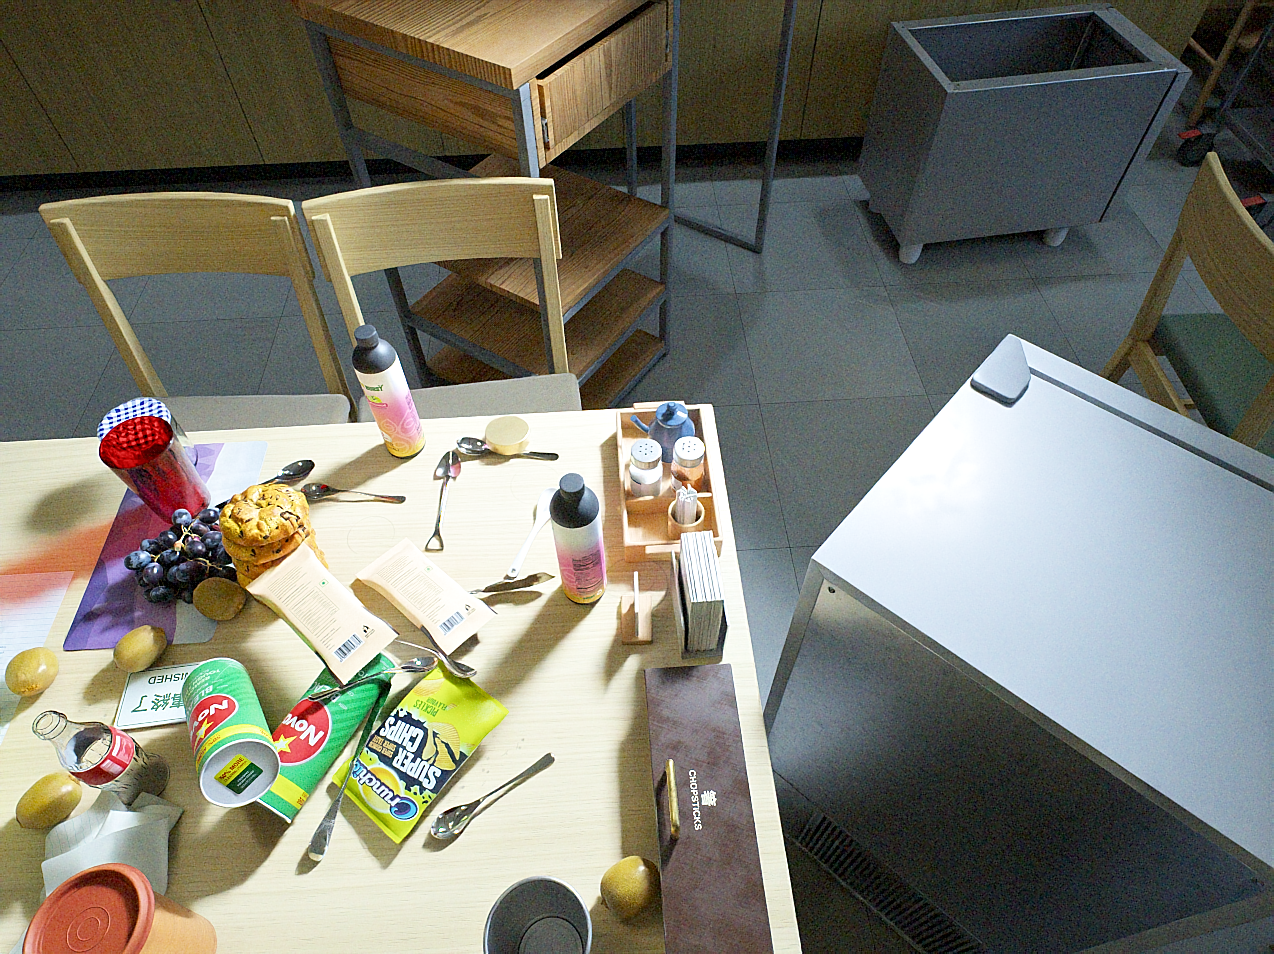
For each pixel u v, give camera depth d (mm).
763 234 2449
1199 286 2374
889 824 1102
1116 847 771
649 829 794
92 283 1410
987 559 821
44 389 2184
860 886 1333
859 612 827
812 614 895
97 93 2449
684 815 743
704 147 2792
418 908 754
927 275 2424
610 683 887
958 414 942
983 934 1113
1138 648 758
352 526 1021
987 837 934
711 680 824
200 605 913
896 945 1353
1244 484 874
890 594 797
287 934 743
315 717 802
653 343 2167
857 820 1172
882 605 791
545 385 1556
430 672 871
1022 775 805
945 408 948
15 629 939
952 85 2006
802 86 2562
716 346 2249
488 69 1237
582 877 768
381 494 1052
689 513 953
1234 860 667
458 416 1510
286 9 2294
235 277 2467
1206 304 2325
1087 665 749
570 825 797
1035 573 810
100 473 1080
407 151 1531
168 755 846
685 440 986
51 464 1091
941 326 2285
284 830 798
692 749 781
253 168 2755
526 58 1230
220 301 2399
